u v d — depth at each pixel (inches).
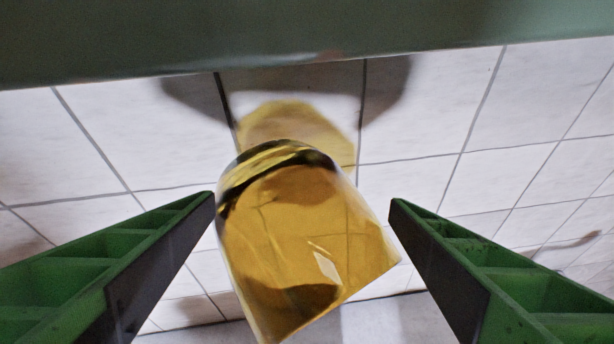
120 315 2.18
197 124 7.34
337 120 7.85
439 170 9.88
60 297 2.32
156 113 6.98
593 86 8.26
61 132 6.98
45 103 6.44
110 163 7.81
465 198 11.25
